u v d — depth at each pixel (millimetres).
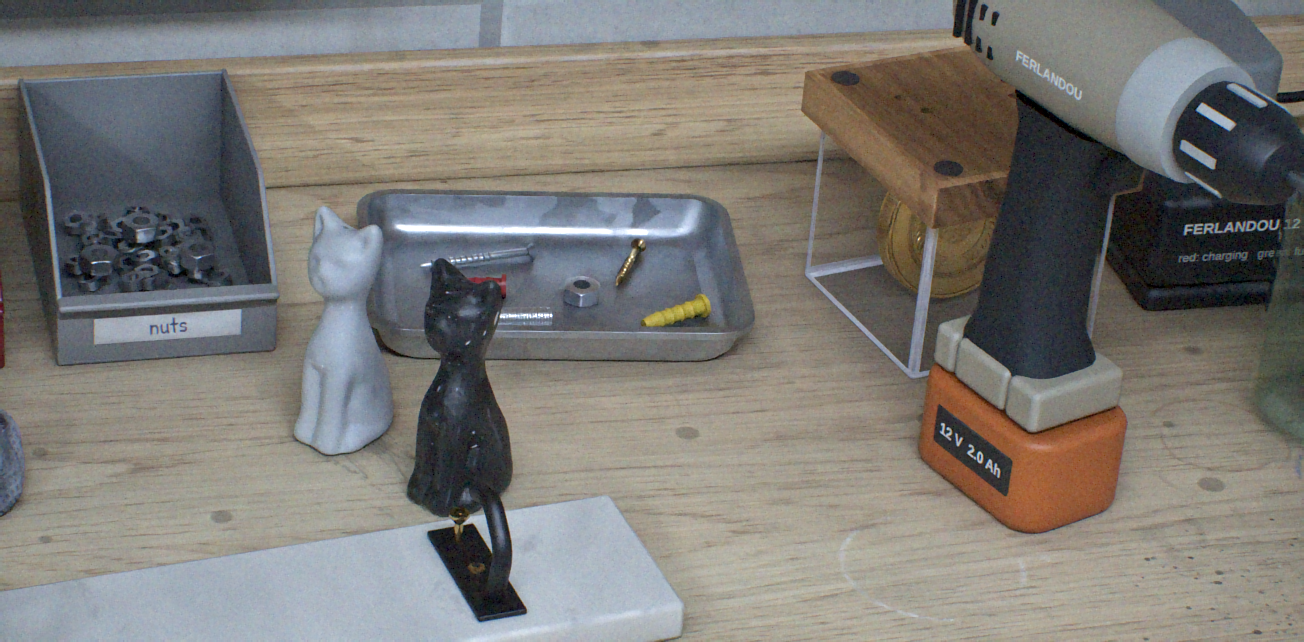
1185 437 1671
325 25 1796
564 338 1671
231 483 1573
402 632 1453
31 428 1600
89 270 1688
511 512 1536
